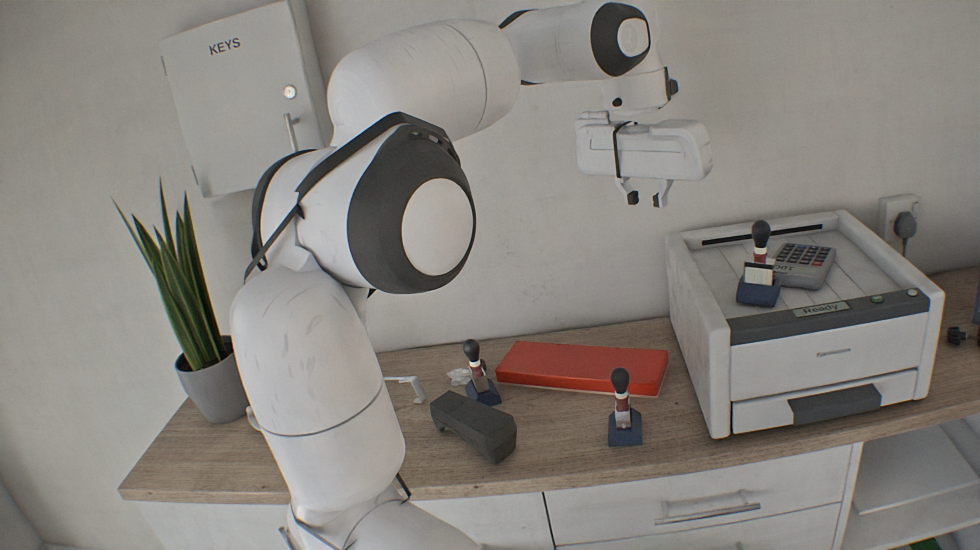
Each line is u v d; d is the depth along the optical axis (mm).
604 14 664
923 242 1170
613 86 776
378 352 1326
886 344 797
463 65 488
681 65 1059
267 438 448
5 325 1368
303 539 531
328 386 424
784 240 1079
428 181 412
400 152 417
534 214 1185
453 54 484
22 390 1460
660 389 1026
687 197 1158
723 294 940
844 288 883
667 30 1035
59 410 1476
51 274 1291
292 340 408
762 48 1037
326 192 426
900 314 779
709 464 859
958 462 1095
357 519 526
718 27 1027
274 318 404
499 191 1169
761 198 1151
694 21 1026
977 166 1095
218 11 1041
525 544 968
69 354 1388
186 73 1007
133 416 1456
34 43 1060
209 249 1243
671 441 900
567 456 913
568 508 929
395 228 396
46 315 1342
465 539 512
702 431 907
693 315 915
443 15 1041
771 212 1162
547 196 1169
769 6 1005
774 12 1009
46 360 1404
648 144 812
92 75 1091
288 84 1014
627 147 835
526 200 1174
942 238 1164
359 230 401
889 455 1177
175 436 1105
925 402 839
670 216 1175
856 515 1068
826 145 1102
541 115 1108
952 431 1193
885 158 1104
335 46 1067
